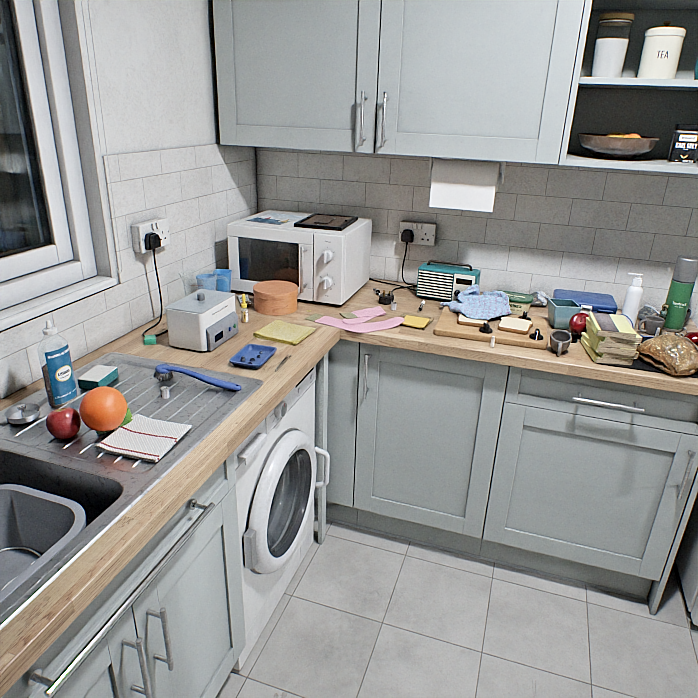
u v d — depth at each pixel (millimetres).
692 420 1676
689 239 1999
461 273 2112
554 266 2182
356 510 2294
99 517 1006
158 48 1737
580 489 1878
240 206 2350
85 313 1609
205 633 1390
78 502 1164
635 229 2043
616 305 1976
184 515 1208
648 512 1830
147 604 1109
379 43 1800
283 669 1731
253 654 1775
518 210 2149
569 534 1954
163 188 1854
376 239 2372
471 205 1965
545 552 2004
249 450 1470
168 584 1174
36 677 836
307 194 2396
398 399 1973
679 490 1721
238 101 2018
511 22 1662
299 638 1834
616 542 1908
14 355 1401
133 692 1108
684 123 1868
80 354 1615
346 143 1943
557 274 2190
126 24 1594
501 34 1682
